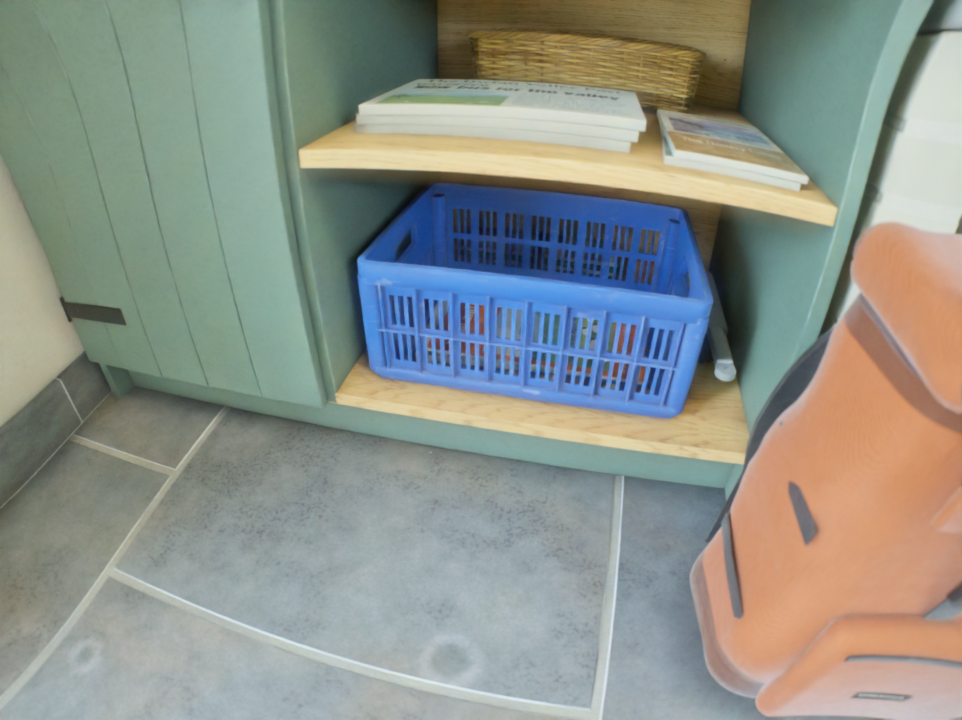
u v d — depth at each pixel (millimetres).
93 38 430
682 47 720
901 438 269
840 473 308
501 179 972
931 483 261
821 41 432
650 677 493
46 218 594
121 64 443
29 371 666
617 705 470
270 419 804
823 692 349
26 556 563
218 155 493
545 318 779
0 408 621
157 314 651
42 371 692
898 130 376
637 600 570
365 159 494
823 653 321
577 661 514
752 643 372
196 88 450
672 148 469
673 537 638
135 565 576
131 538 610
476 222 856
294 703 465
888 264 276
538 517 669
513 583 593
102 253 608
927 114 357
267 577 586
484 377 673
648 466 702
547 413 662
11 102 494
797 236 523
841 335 332
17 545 575
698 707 459
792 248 538
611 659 513
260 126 467
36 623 495
